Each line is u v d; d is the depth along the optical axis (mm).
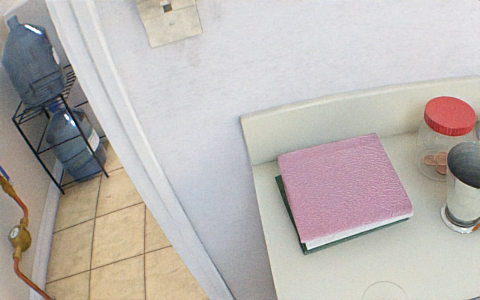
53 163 1752
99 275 1535
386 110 617
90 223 1680
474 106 661
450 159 520
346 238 549
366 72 564
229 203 712
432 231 573
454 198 521
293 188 538
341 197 532
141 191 597
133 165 546
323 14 461
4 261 1199
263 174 624
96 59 377
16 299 1242
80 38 346
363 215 520
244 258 872
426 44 546
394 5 476
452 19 516
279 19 448
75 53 358
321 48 506
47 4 286
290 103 566
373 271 538
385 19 492
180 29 405
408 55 557
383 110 615
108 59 386
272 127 577
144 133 509
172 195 626
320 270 538
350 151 571
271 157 628
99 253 1593
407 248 558
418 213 589
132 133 494
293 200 530
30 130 1503
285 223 576
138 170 558
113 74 406
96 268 1552
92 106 434
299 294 519
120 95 436
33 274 1415
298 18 455
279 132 590
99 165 1744
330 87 570
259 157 619
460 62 592
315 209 522
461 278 535
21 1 1104
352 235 550
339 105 581
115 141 496
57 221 1687
